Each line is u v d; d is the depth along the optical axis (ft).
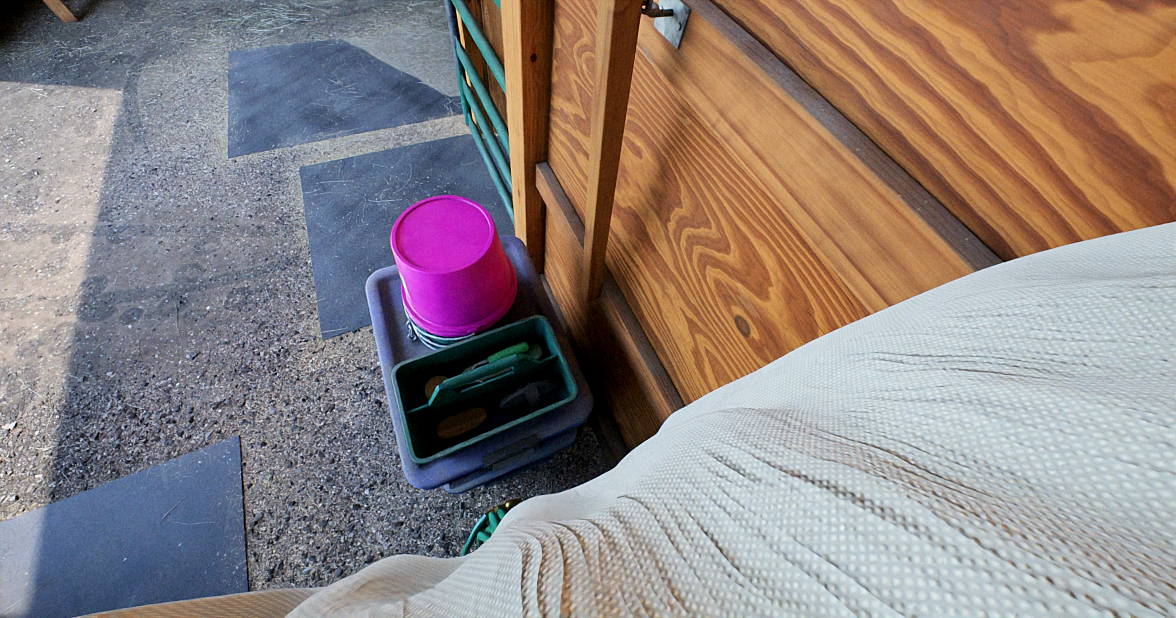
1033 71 0.731
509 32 2.809
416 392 2.812
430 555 4.319
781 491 0.283
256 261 5.859
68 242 5.569
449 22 5.857
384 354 2.940
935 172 0.940
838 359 0.488
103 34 8.132
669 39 1.469
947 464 0.265
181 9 8.983
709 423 0.446
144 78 7.590
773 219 1.471
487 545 0.375
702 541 0.289
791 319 1.551
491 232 2.467
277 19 9.251
